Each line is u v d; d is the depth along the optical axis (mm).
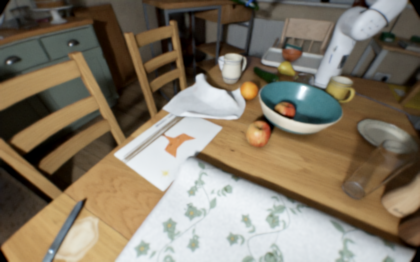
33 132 565
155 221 365
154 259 317
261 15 2219
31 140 565
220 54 1957
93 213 389
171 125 618
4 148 492
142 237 342
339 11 1868
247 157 518
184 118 648
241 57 801
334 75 794
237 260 322
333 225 346
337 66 765
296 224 351
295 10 2033
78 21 1377
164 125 617
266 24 2191
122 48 2183
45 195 1186
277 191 438
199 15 1870
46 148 1501
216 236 352
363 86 872
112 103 1976
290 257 325
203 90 745
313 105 655
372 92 828
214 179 416
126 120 1806
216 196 400
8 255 319
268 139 528
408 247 346
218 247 337
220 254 329
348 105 739
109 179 453
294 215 360
